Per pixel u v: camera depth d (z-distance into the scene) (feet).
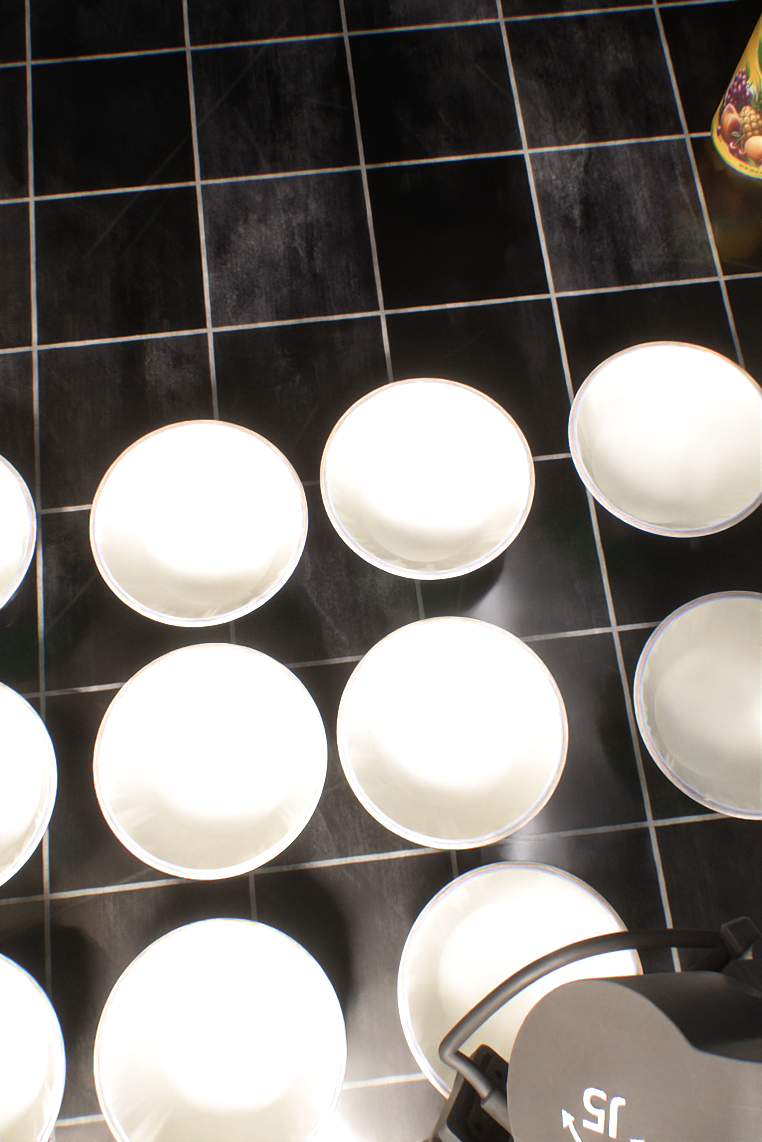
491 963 1.734
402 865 1.820
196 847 1.696
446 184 2.228
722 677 1.876
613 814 1.846
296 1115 1.569
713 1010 0.745
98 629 1.941
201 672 1.761
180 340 2.117
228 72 2.311
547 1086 0.757
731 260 2.176
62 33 2.340
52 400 2.077
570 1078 0.744
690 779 1.711
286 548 1.826
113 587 1.741
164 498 1.927
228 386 2.087
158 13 2.358
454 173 2.236
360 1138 1.695
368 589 1.965
